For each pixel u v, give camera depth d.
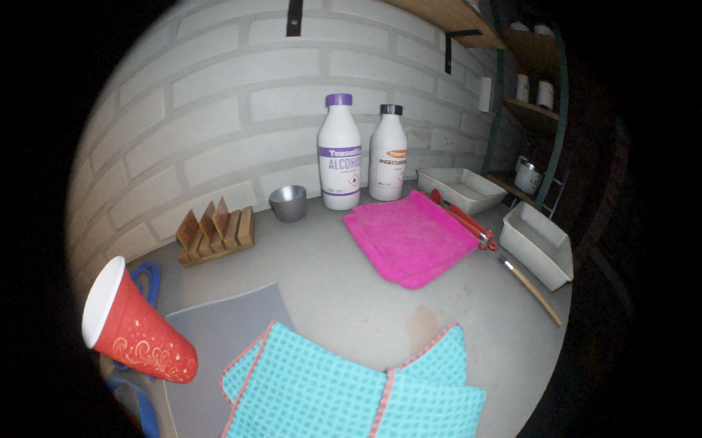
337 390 0.084
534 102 0.480
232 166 0.212
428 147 0.369
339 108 0.190
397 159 0.254
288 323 0.130
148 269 0.141
